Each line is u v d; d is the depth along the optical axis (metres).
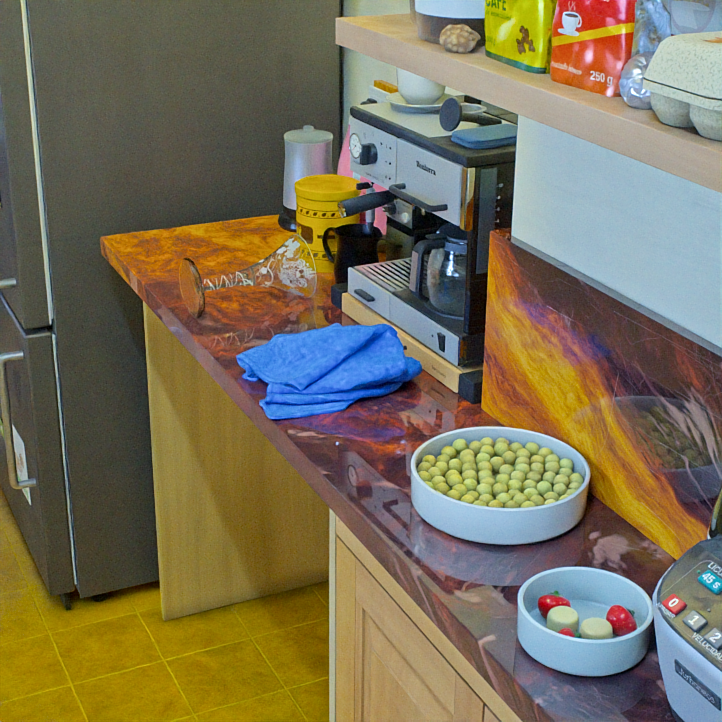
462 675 1.502
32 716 2.629
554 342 1.648
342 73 2.856
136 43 2.545
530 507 1.492
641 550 1.507
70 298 2.676
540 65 1.217
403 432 1.781
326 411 1.831
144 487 2.912
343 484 1.644
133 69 2.561
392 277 2.190
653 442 1.491
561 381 1.647
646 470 1.512
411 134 1.887
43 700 2.675
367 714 1.821
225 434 2.826
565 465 1.617
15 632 2.892
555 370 1.656
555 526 1.515
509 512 1.488
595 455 1.604
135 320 2.756
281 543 2.996
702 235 1.385
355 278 2.135
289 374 1.896
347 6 2.779
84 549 2.903
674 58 0.998
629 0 1.094
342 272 2.281
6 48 2.443
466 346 1.878
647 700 1.255
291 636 2.889
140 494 2.914
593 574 1.383
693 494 1.439
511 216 1.833
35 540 2.973
